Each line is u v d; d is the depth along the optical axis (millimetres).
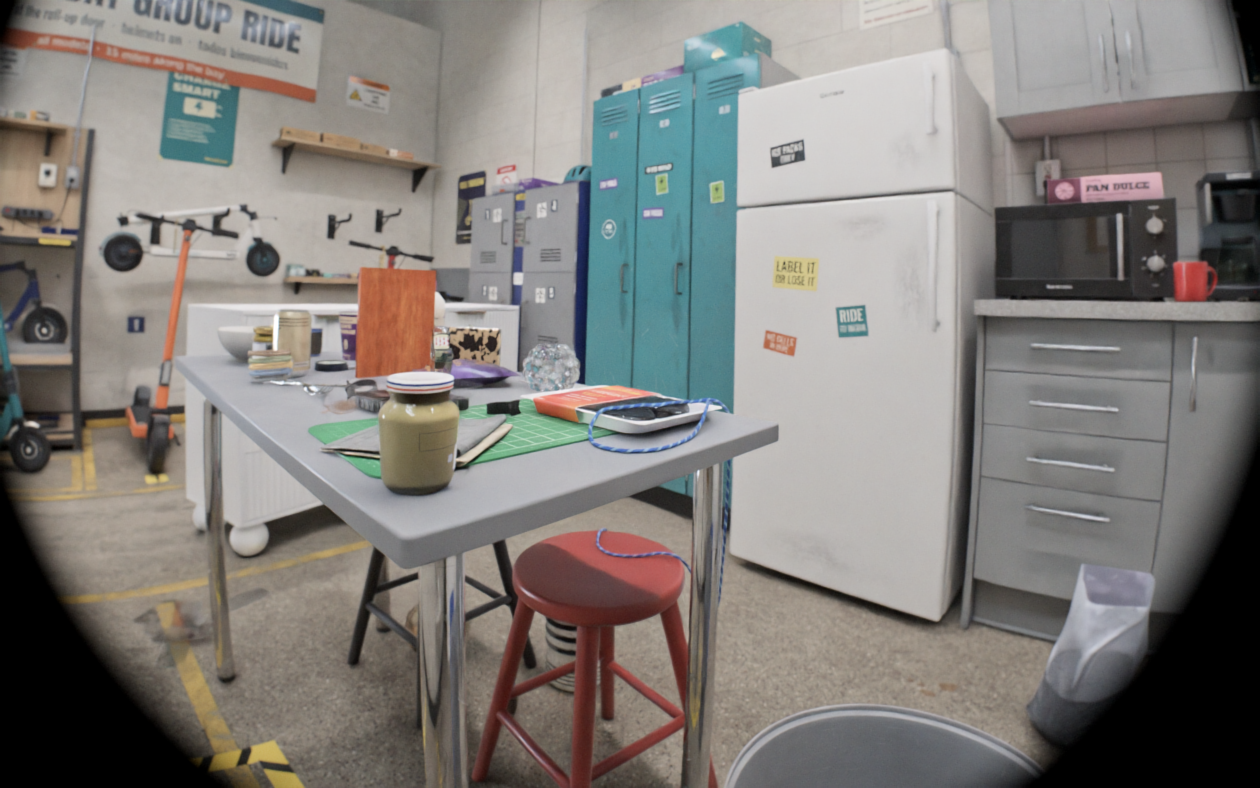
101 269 3058
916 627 1465
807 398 1726
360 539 1954
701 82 2324
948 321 1467
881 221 1605
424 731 456
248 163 3699
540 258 2941
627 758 814
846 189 1680
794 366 1761
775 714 1146
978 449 1466
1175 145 1579
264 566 1682
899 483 1523
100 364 3037
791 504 1737
